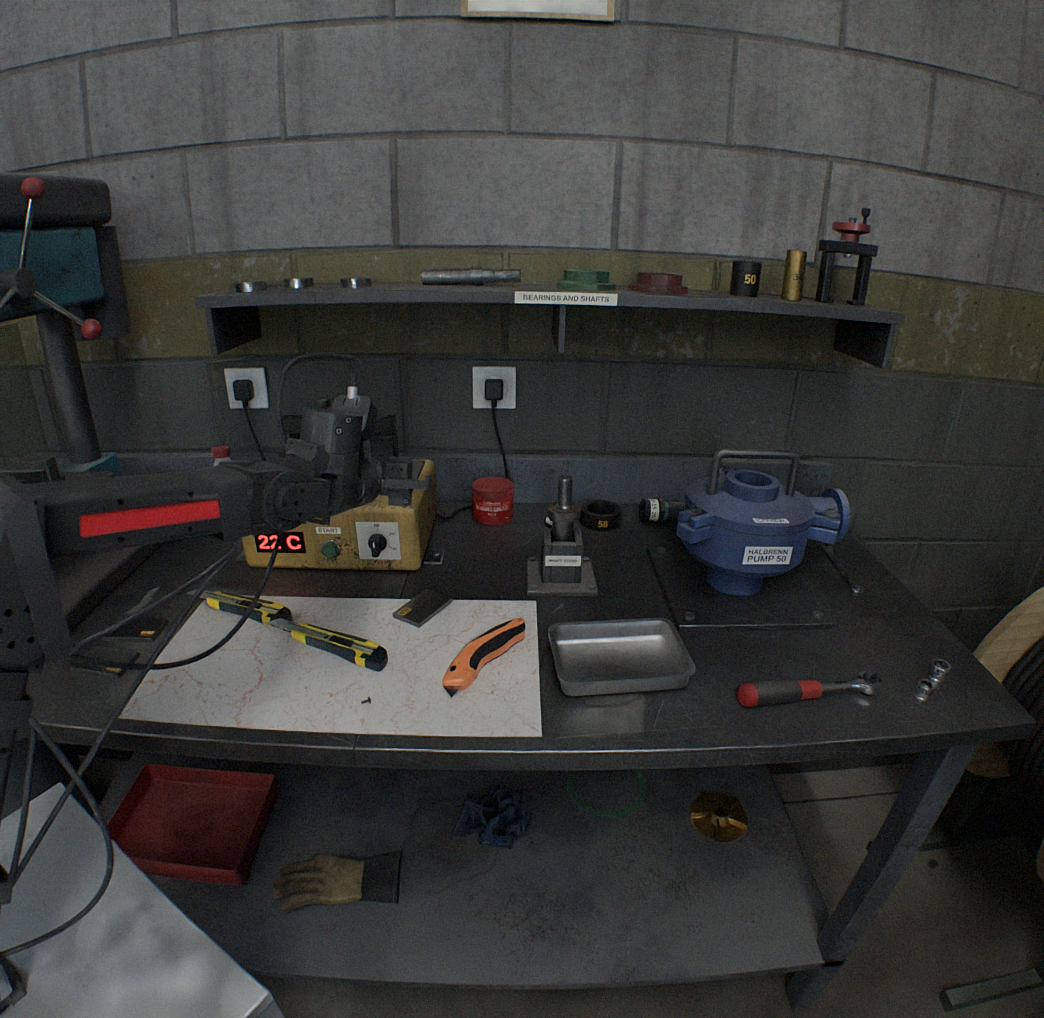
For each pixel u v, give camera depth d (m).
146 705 0.665
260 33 0.883
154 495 0.436
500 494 1.117
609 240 1.054
